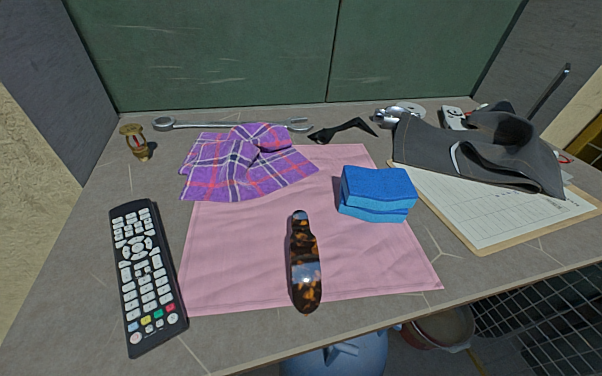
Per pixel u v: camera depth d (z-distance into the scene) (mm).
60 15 384
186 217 346
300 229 297
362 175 358
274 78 582
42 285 265
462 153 506
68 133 364
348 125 555
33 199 370
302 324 255
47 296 257
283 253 314
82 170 385
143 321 231
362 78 642
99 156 439
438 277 306
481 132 544
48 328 236
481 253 334
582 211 411
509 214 393
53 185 363
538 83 603
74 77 398
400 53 623
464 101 751
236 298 269
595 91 552
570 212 407
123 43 462
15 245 419
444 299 286
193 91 554
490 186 443
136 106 543
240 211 361
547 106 592
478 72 729
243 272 291
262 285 281
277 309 264
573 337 915
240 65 543
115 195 367
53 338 230
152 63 496
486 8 602
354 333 255
